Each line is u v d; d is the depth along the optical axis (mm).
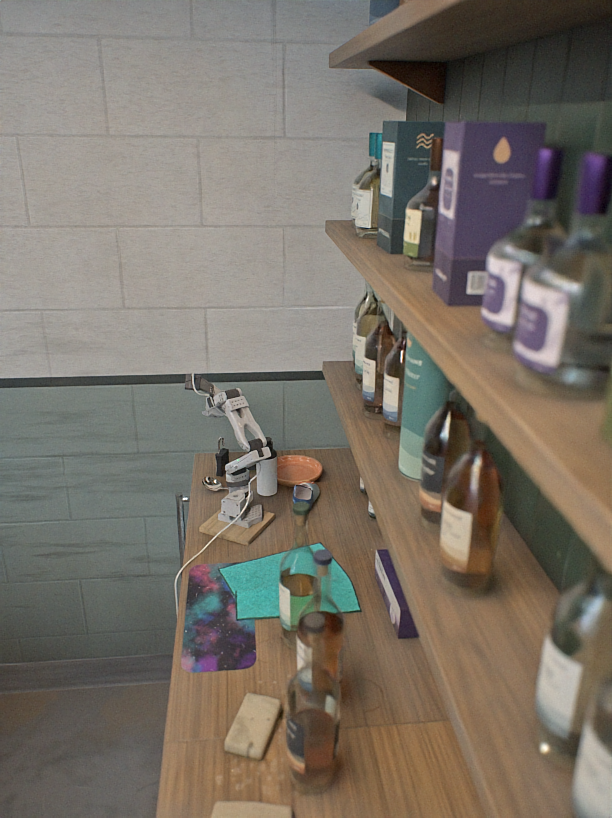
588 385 664
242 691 1199
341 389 1697
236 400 1620
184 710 1159
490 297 755
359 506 1780
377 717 1151
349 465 1992
